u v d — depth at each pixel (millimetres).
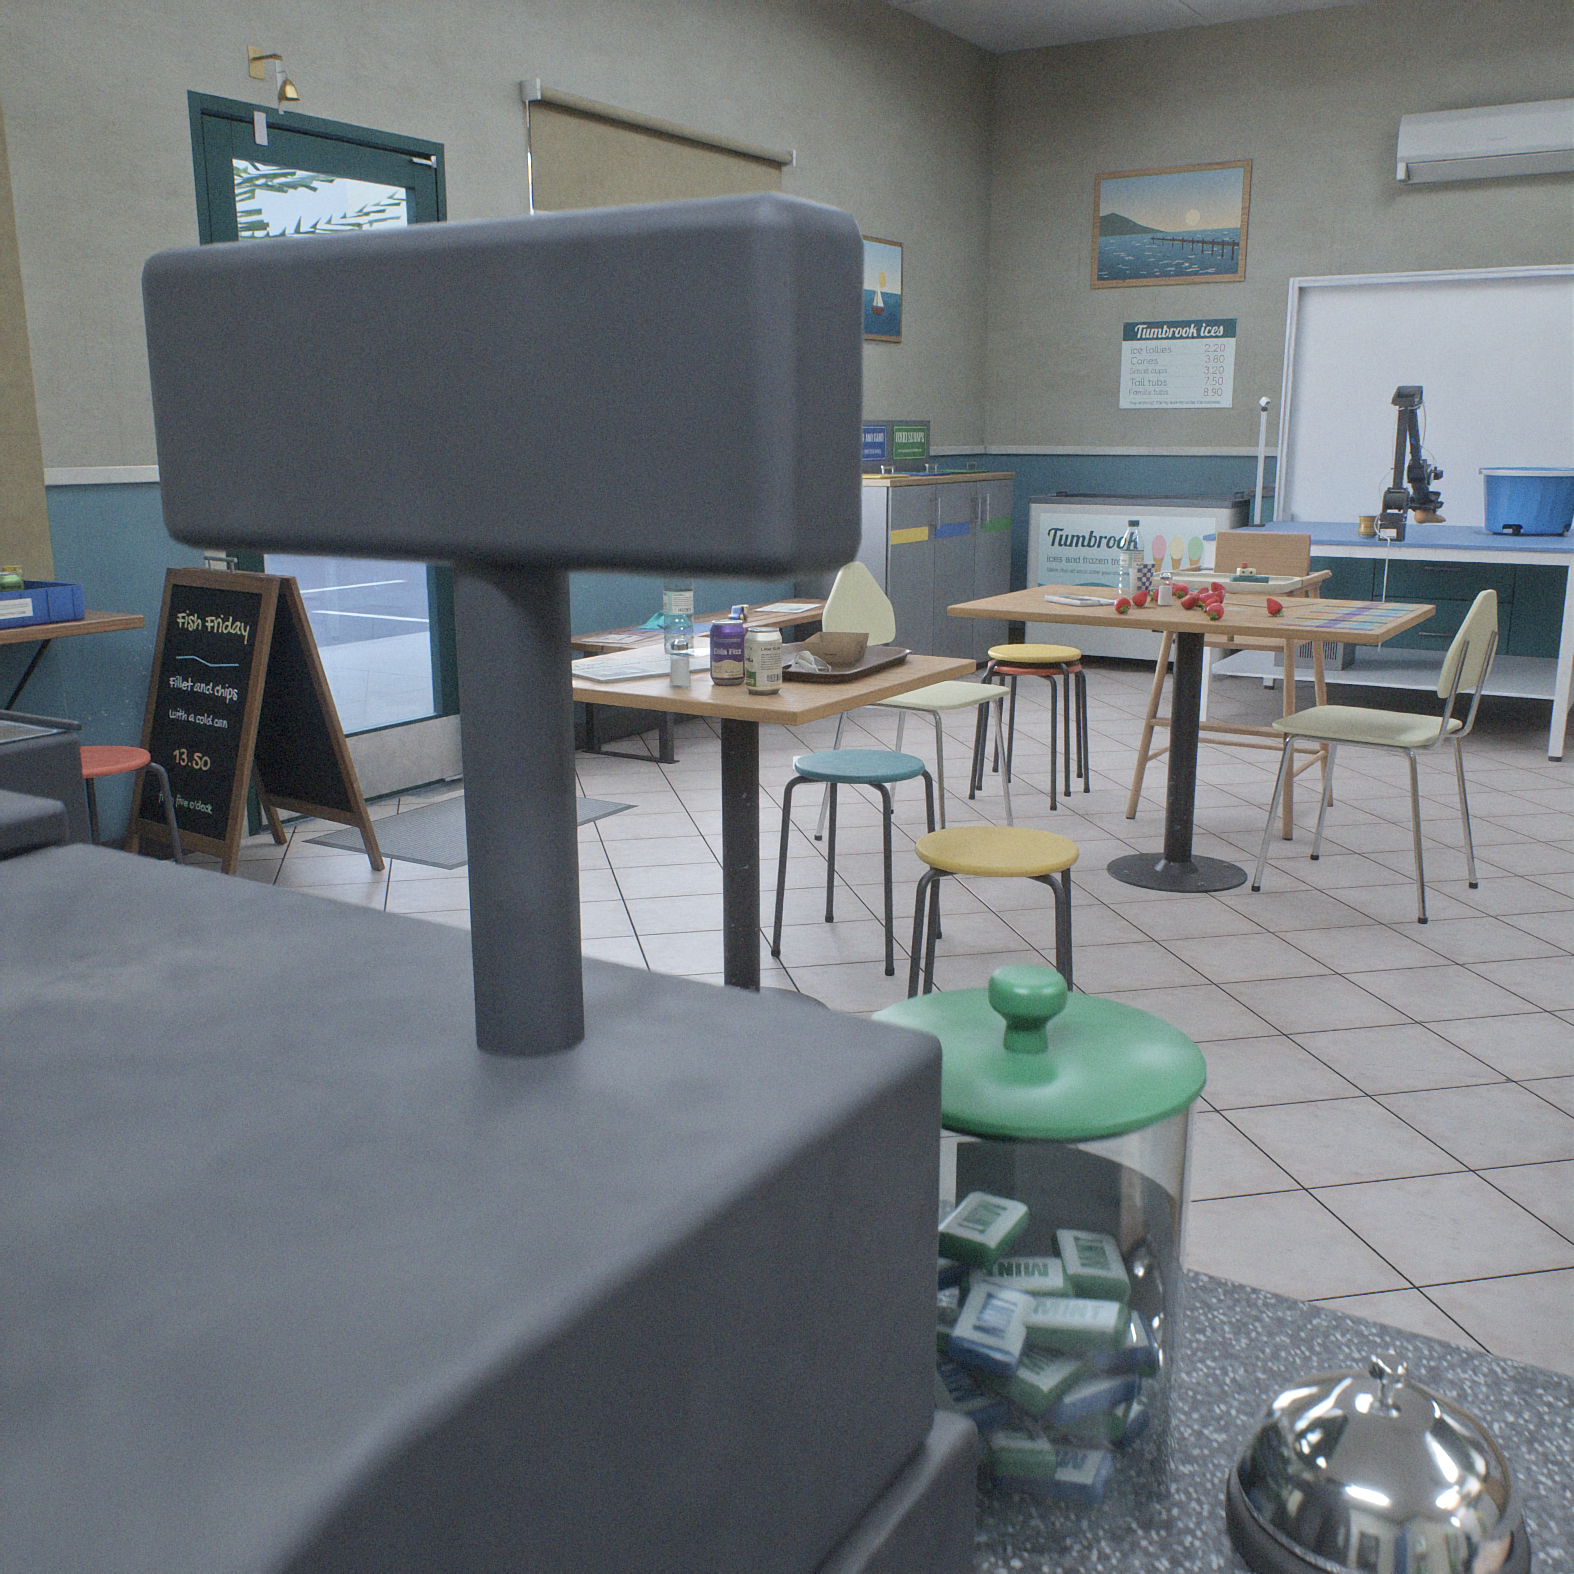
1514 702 6970
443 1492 201
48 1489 190
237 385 301
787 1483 281
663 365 248
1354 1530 427
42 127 3899
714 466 246
